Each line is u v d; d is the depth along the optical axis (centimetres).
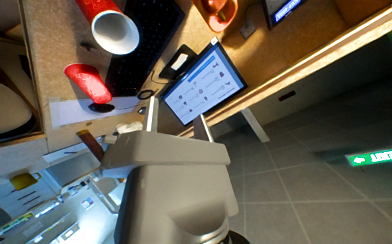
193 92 56.1
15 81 51.9
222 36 55.5
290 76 28.8
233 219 141.8
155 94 72.7
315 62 26.0
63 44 23.3
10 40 57.3
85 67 29.2
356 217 87.9
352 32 22.3
